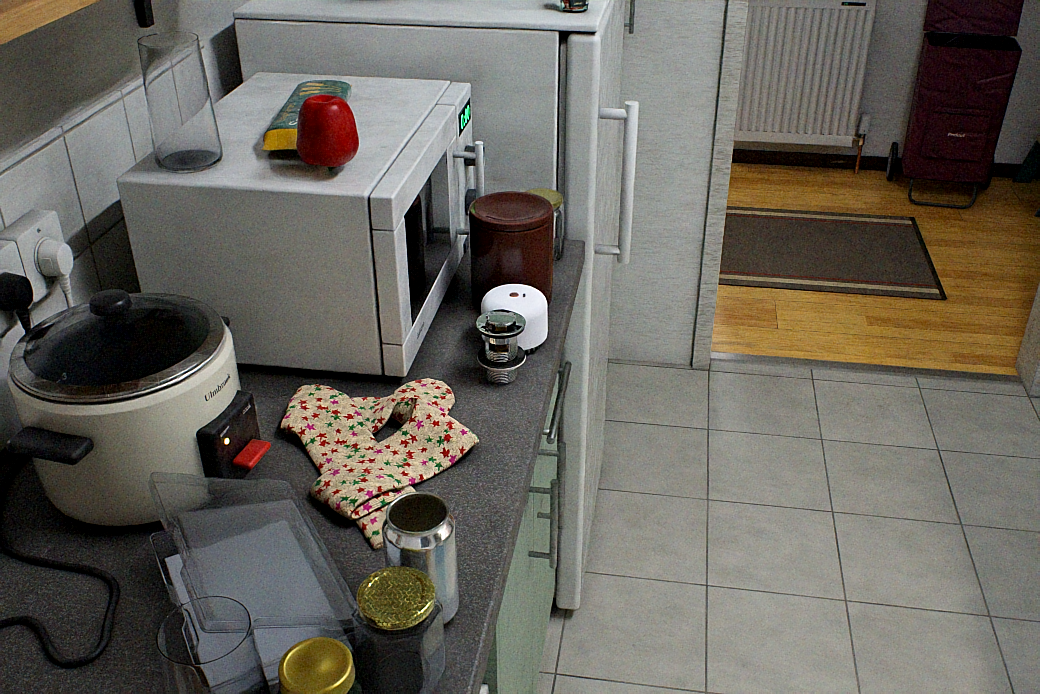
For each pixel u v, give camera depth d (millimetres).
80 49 1302
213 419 1060
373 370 1302
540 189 1602
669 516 2476
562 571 2107
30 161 1204
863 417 2829
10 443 983
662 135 2712
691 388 2954
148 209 1231
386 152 1289
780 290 3466
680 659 2097
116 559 1038
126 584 1007
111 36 1370
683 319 2987
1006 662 2089
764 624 2178
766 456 2679
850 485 2576
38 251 1181
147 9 1427
